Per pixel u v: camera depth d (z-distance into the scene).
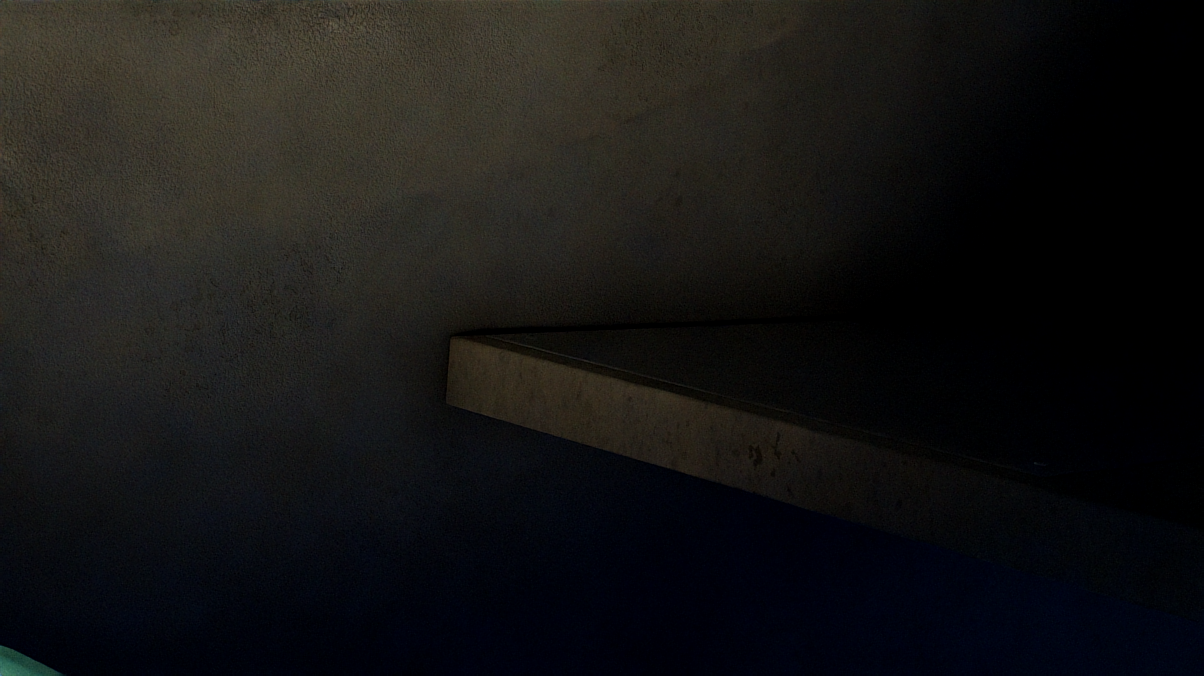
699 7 1.426
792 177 1.505
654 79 1.411
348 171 1.272
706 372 1.256
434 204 1.315
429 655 1.366
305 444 1.282
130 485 1.211
